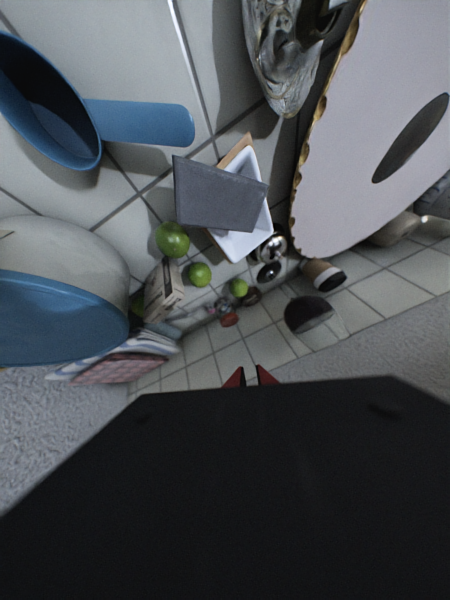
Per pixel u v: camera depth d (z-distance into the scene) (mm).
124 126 101
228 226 154
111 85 105
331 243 298
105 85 105
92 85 103
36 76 94
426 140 190
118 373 332
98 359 274
